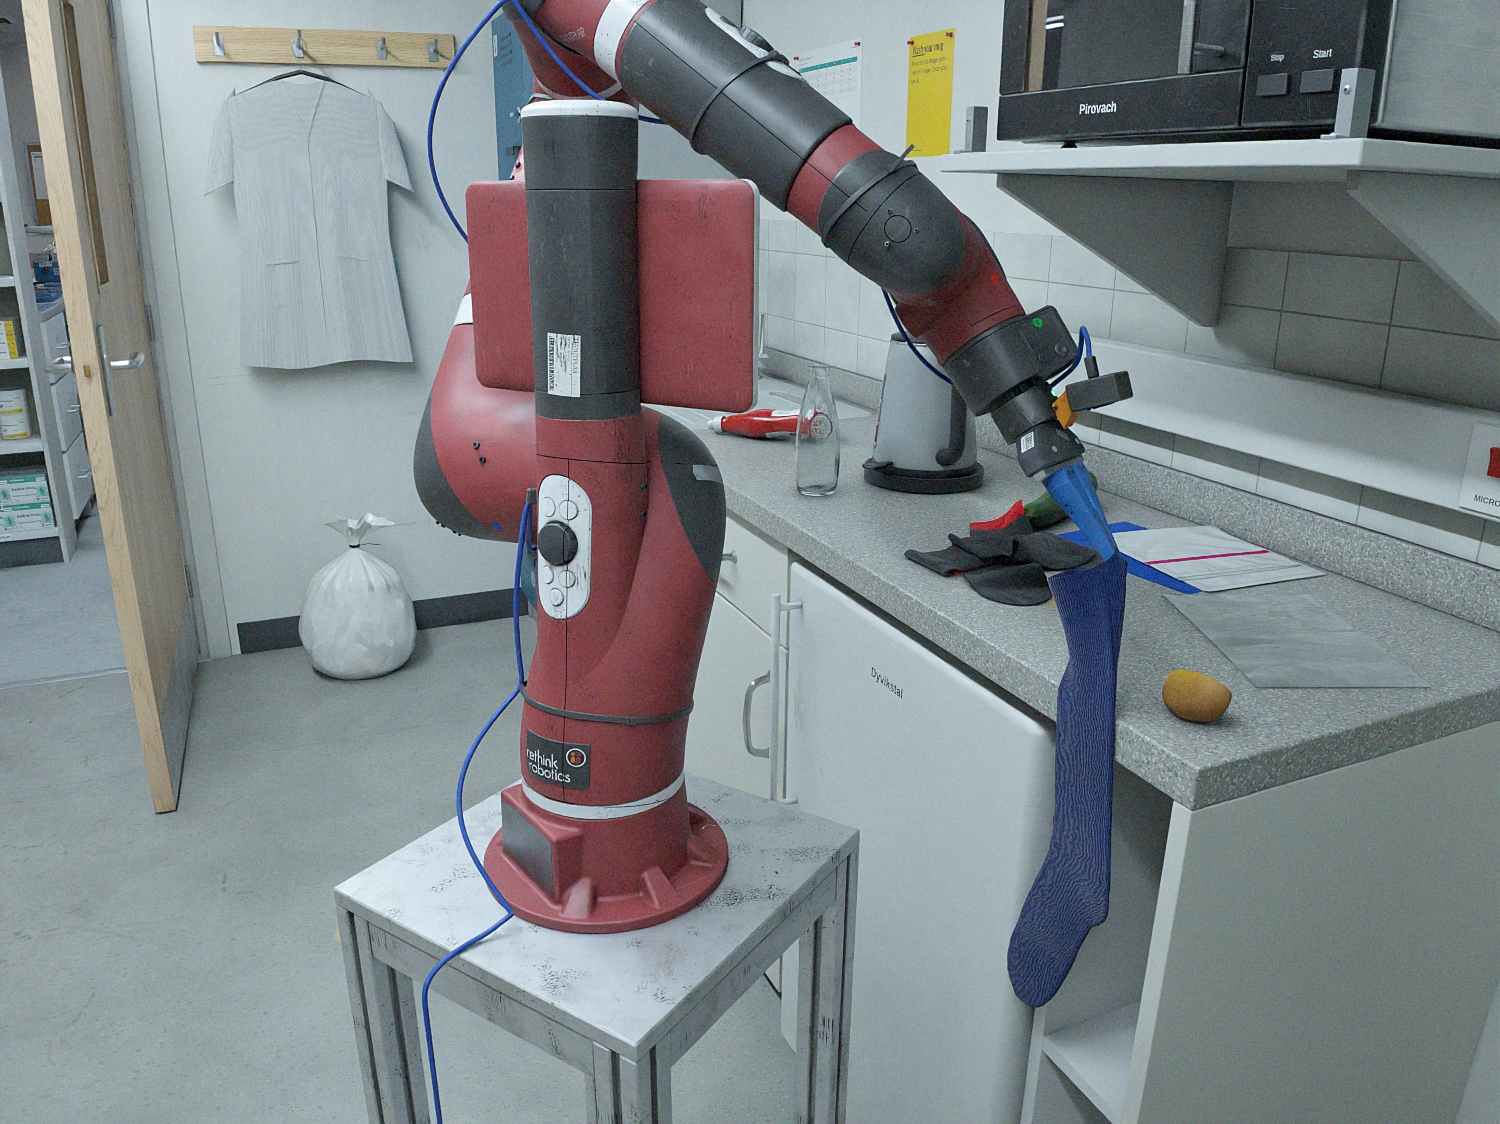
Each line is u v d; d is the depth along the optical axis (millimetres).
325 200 2972
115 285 2458
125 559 2261
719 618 1814
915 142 2003
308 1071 1723
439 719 2921
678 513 861
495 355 882
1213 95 926
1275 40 861
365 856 2306
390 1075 948
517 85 2859
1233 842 879
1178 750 863
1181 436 1490
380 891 906
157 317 2968
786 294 2558
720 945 846
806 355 2501
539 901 881
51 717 2893
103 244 2329
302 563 3319
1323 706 938
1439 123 847
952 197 1921
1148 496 1549
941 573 1259
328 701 3016
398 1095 961
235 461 3159
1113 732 917
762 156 830
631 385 809
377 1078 969
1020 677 1033
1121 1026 1144
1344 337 1237
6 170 3738
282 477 3225
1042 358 912
